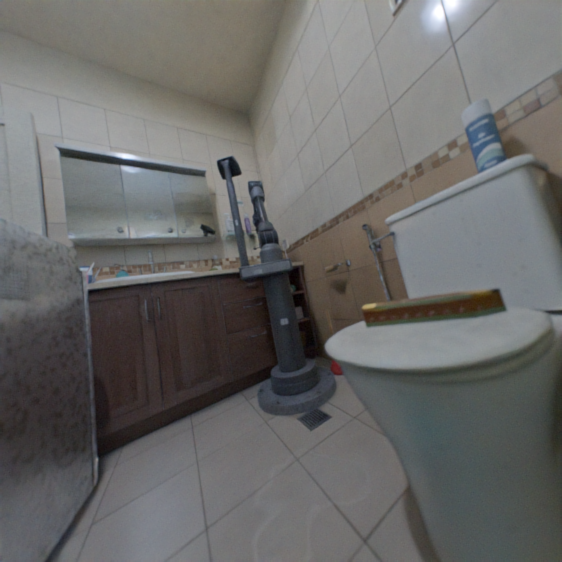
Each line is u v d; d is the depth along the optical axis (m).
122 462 0.961
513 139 0.703
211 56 1.867
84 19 1.543
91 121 1.665
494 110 0.732
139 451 1.008
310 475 0.682
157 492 0.751
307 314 1.764
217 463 0.816
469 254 0.652
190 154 2.000
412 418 0.345
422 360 0.312
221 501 0.660
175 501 0.699
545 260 0.534
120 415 1.064
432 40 0.863
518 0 0.676
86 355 0.836
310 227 1.660
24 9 1.461
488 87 0.740
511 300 0.590
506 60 0.703
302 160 1.655
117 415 1.062
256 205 1.440
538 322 0.386
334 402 1.050
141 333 1.168
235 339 1.401
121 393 1.078
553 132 0.639
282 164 1.921
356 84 1.171
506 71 0.705
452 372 0.308
